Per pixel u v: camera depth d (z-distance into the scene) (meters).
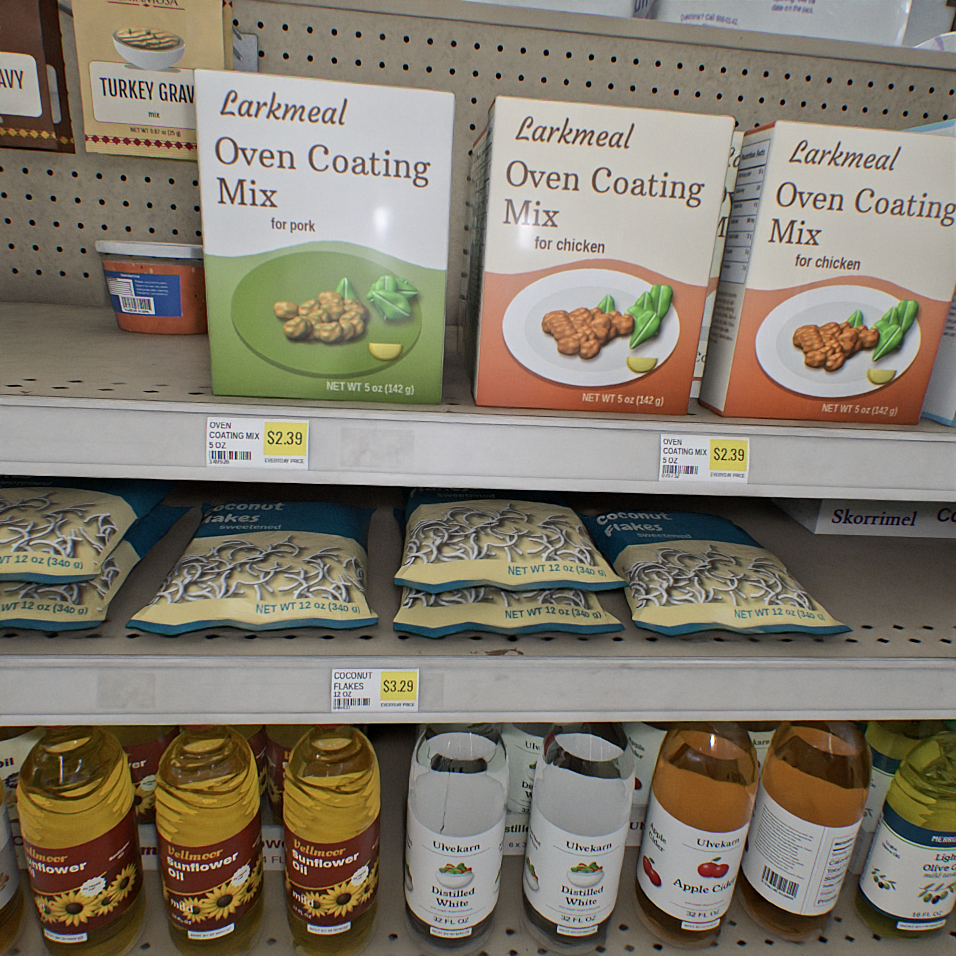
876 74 0.800
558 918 0.576
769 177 0.397
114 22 0.474
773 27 0.942
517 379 0.422
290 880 0.552
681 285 0.412
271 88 0.360
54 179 0.759
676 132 0.384
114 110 0.491
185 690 0.443
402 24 0.741
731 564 0.552
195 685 0.443
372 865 0.560
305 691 0.451
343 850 0.529
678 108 0.793
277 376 0.408
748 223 0.413
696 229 0.402
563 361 0.420
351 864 0.538
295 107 0.364
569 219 0.394
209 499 0.700
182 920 0.539
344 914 0.551
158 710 0.442
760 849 0.613
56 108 0.514
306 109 0.364
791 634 0.517
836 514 0.711
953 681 0.499
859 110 0.811
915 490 0.436
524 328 0.412
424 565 0.475
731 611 0.509
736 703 0.483
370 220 0.385
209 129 0.363
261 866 0.571
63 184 0.761
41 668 0.433
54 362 0.474
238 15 0.725
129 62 0.482
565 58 0.766
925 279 0.424
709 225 0.402
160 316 0.616
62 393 0.392
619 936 0.609
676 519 0.640
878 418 0.451
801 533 0.715
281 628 0.462
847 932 0.627
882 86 0.805
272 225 0.381
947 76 0.807
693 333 0.422
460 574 0.474
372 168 0.377
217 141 0.365
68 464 0.383
